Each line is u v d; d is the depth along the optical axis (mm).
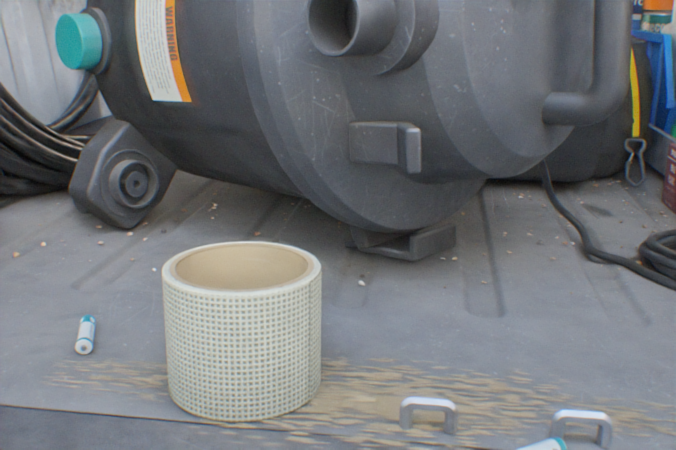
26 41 991
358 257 694
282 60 507
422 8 464
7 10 963
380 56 481
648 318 558
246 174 678
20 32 984
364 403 430
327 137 539
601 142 903
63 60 688
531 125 550
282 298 396
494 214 824
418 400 400
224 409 406
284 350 405
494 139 526
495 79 507
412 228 640
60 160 845
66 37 676
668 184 862
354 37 448
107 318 542
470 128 515
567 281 628
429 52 485
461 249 709
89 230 745
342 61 521
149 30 622
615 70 513
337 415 418
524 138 548
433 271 647
